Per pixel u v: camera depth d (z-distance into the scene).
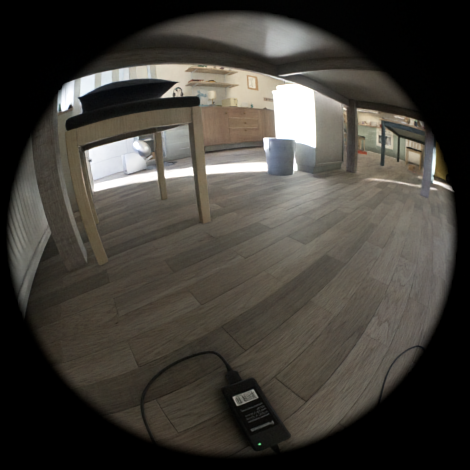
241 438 0.158
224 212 0.832
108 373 0.239
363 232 0.616
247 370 0.267
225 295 0.426
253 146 4.006
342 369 0.235
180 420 0.184
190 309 0.393
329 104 1.289
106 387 0.211
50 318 0.320
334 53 0.464
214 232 0.684
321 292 0.405
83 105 0.386
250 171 1.553
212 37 0.429
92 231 0.491
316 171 1.458
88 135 0.390
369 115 4.744
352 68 0.473
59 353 0.241
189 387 0.239
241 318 0.367
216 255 0.563
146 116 0.477
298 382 0.234
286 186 1.132
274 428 0.152
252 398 0.199
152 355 0.290
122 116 0.432
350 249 0.535
